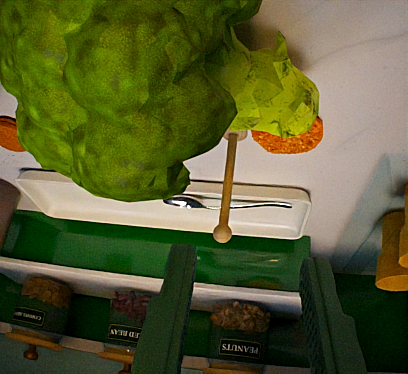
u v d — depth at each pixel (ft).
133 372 0.378
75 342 1.895
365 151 1.086
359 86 0.878
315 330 0.452
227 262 1.604
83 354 1.955
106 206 1.612
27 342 1.621
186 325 0.470
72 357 1.950
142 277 1.592
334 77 0.867
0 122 1.142
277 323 1.898
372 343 1.800
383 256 1.267
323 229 1.563
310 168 1.199
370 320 1.857
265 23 0.768
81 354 1.955
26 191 1.494
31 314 1.625
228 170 0.903
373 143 1.050
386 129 0.992
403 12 0.690
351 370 0.391
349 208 1.385
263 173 1.260
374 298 1.909
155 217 1.614
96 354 1.951
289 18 0.749
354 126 1.002
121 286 1.698
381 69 0.823
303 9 0.726
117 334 1.570
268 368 1.765
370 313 1.874
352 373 0.388
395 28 0.725
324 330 0.442
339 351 0.412
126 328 1.577
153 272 1.609
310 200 1.290
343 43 0.781
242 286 1.550
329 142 1.075
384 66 0.814
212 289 1.544
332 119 0.991
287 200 1.270
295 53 0.825
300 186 1.299
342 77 0.863
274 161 1.193
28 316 1.620
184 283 0.496
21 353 1.973
